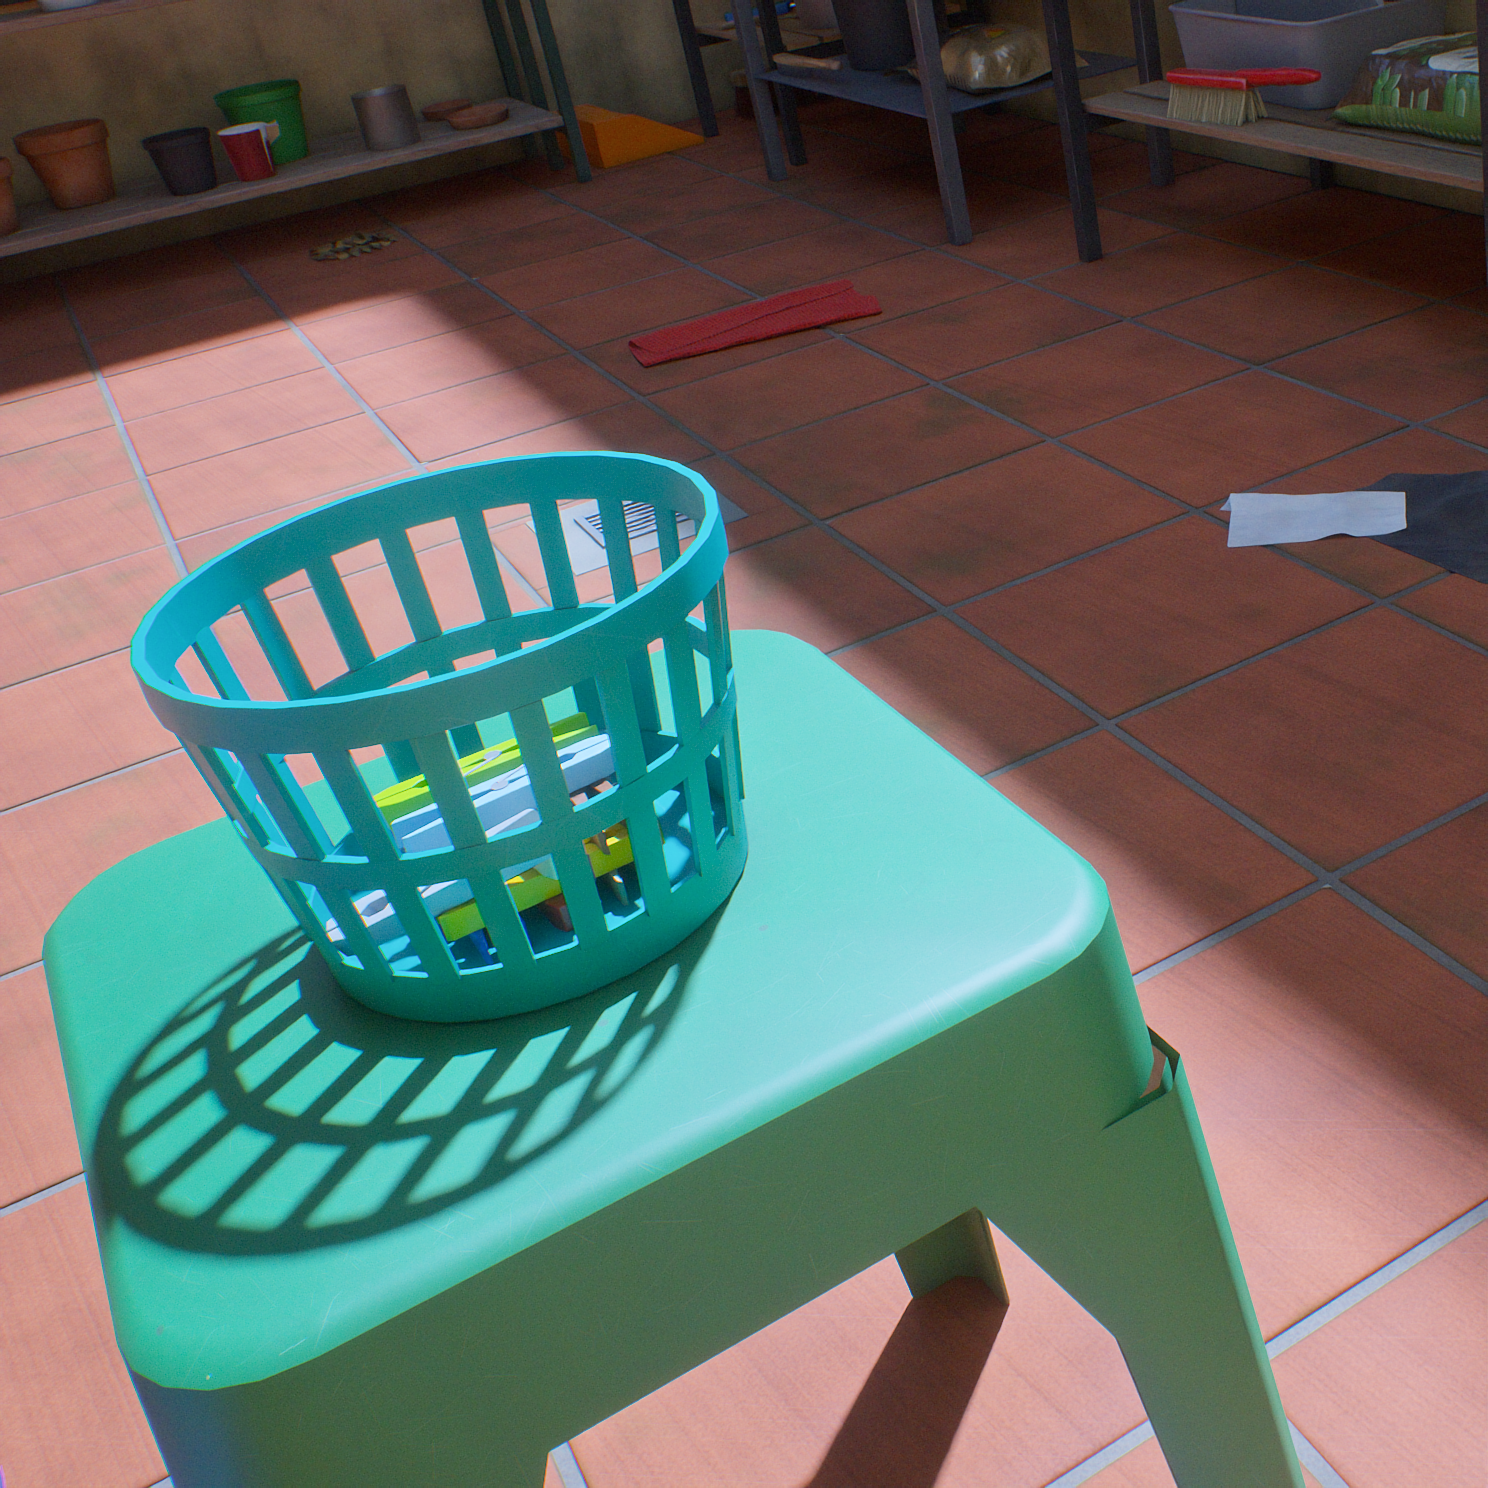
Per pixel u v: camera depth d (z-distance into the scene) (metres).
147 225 3.727
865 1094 0.511
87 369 2.960
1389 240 2.659
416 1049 0.531
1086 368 2.329
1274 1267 0.983
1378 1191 1.022
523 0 3.979
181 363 2.920
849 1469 0.905
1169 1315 0.599
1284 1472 0.651
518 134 3.665
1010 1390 0.935
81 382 2.895
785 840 0.606
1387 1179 1.029
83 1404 1.006
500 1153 0.486
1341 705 1.500
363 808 0.489
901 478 2.073
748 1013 0.526
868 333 2.582
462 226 3.548
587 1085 0.507
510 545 2.046
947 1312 0.986
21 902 1.494
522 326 2.850
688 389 2.465
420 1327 0.455
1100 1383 0.931
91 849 1.557
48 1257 1.115
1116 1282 0.582
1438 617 1.613
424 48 3.902
